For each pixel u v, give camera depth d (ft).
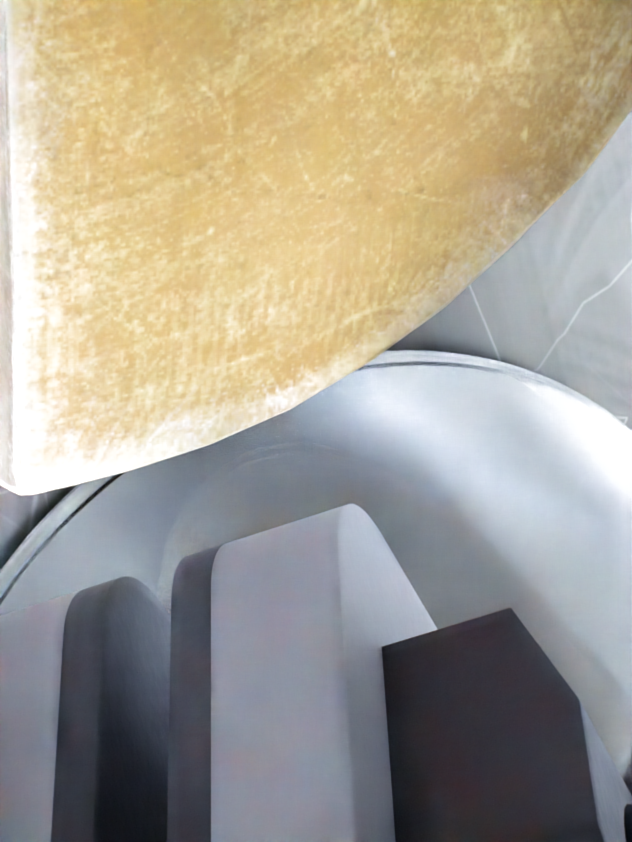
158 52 0.567
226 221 0.594
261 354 0.615
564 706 0.262
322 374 0.626
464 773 0.261
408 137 0.607
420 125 0.607
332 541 0.276
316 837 0.246
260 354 0.615
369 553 0.288
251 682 0.265
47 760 0.270
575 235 0.746
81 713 0.273
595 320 0.761
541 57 0.616
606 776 0.263
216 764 0.259
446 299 0.634
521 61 0.613
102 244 0.582
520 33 0.610
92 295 0.587
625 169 0.744
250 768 0.256
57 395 0.594
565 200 0.740
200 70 0.574
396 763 0.266
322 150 0.598
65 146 0.567
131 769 0.276
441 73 0.604
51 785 0.267
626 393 0.776
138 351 0.598
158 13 0.564
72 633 0.283
